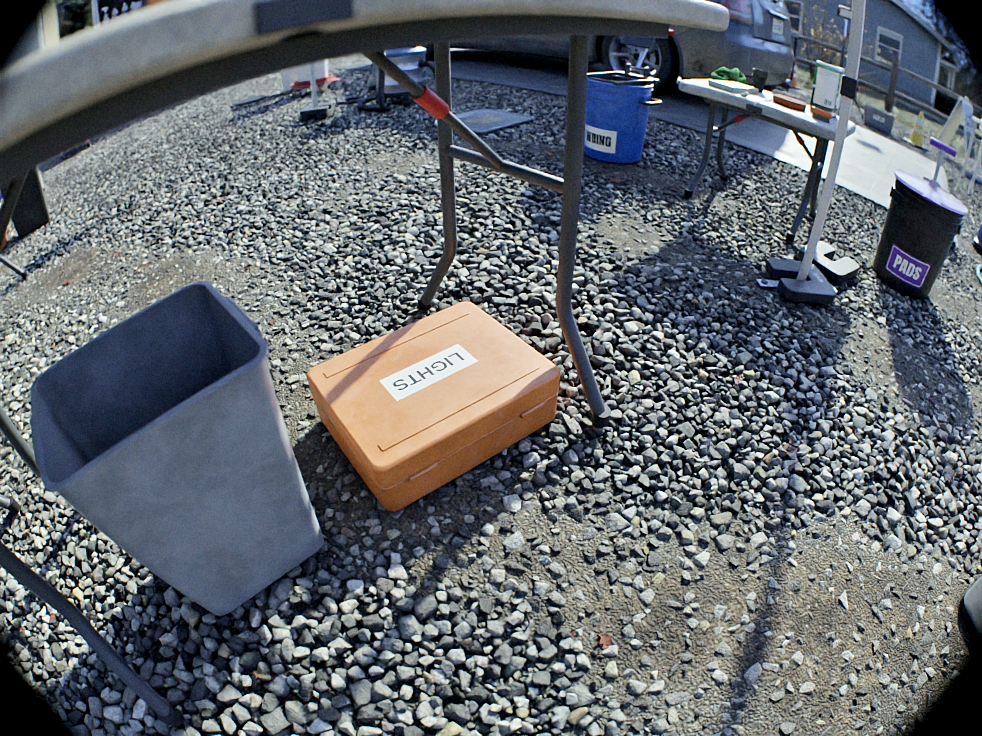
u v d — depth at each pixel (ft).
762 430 3.051
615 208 5.515
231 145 8.610
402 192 5.948
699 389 3.329
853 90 2.900
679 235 5.055
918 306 4.178
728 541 2.389
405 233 5.142
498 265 4.537
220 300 1.828
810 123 4.081
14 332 4.012
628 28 1.569
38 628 1.722
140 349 1.843
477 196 5.767
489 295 4.164
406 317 4.026
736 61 9.116
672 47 9.912
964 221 6.775
